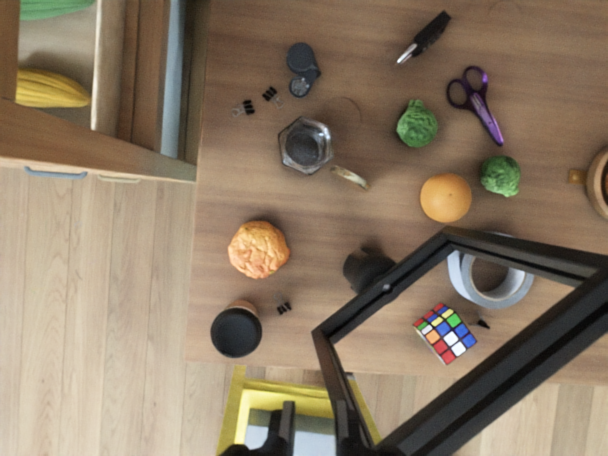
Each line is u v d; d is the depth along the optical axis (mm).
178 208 1465
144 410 1512
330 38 678
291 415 264
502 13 696
